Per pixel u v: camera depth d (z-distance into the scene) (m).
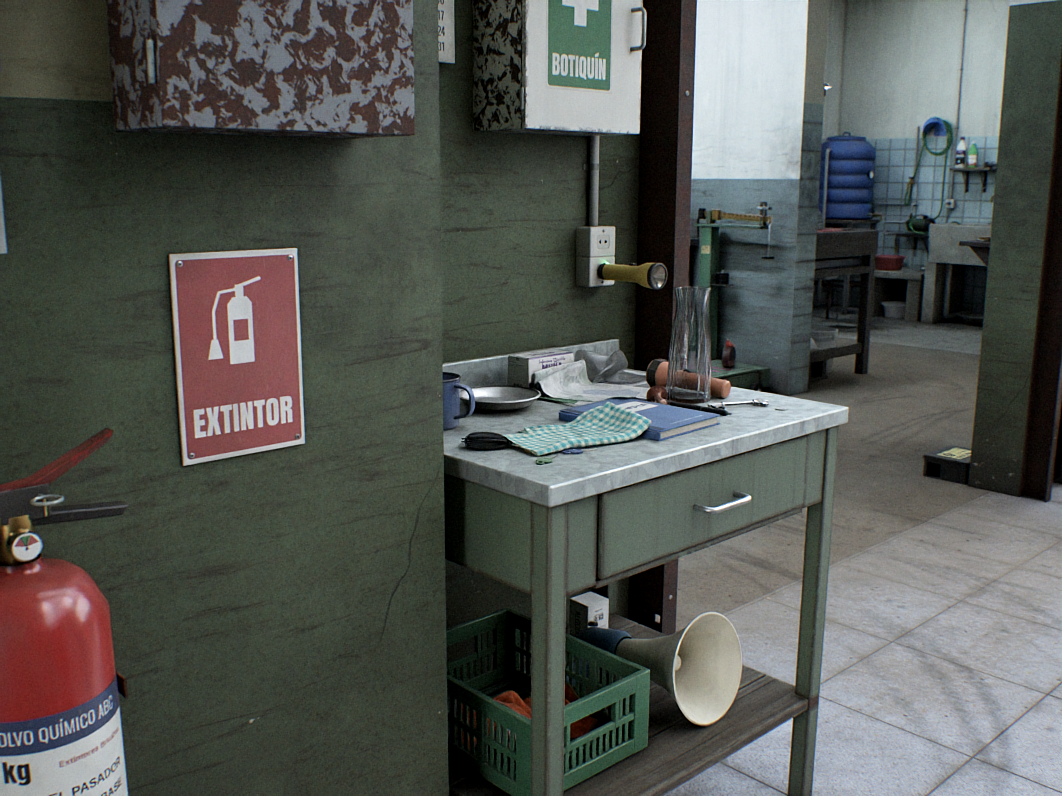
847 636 2.727
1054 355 3.822
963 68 8.962
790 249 5.694
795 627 2.784
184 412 1.169
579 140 2.081
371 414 1.350
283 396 1.252
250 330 1.209
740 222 5.911
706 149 6.014
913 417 5.312
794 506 1.785
